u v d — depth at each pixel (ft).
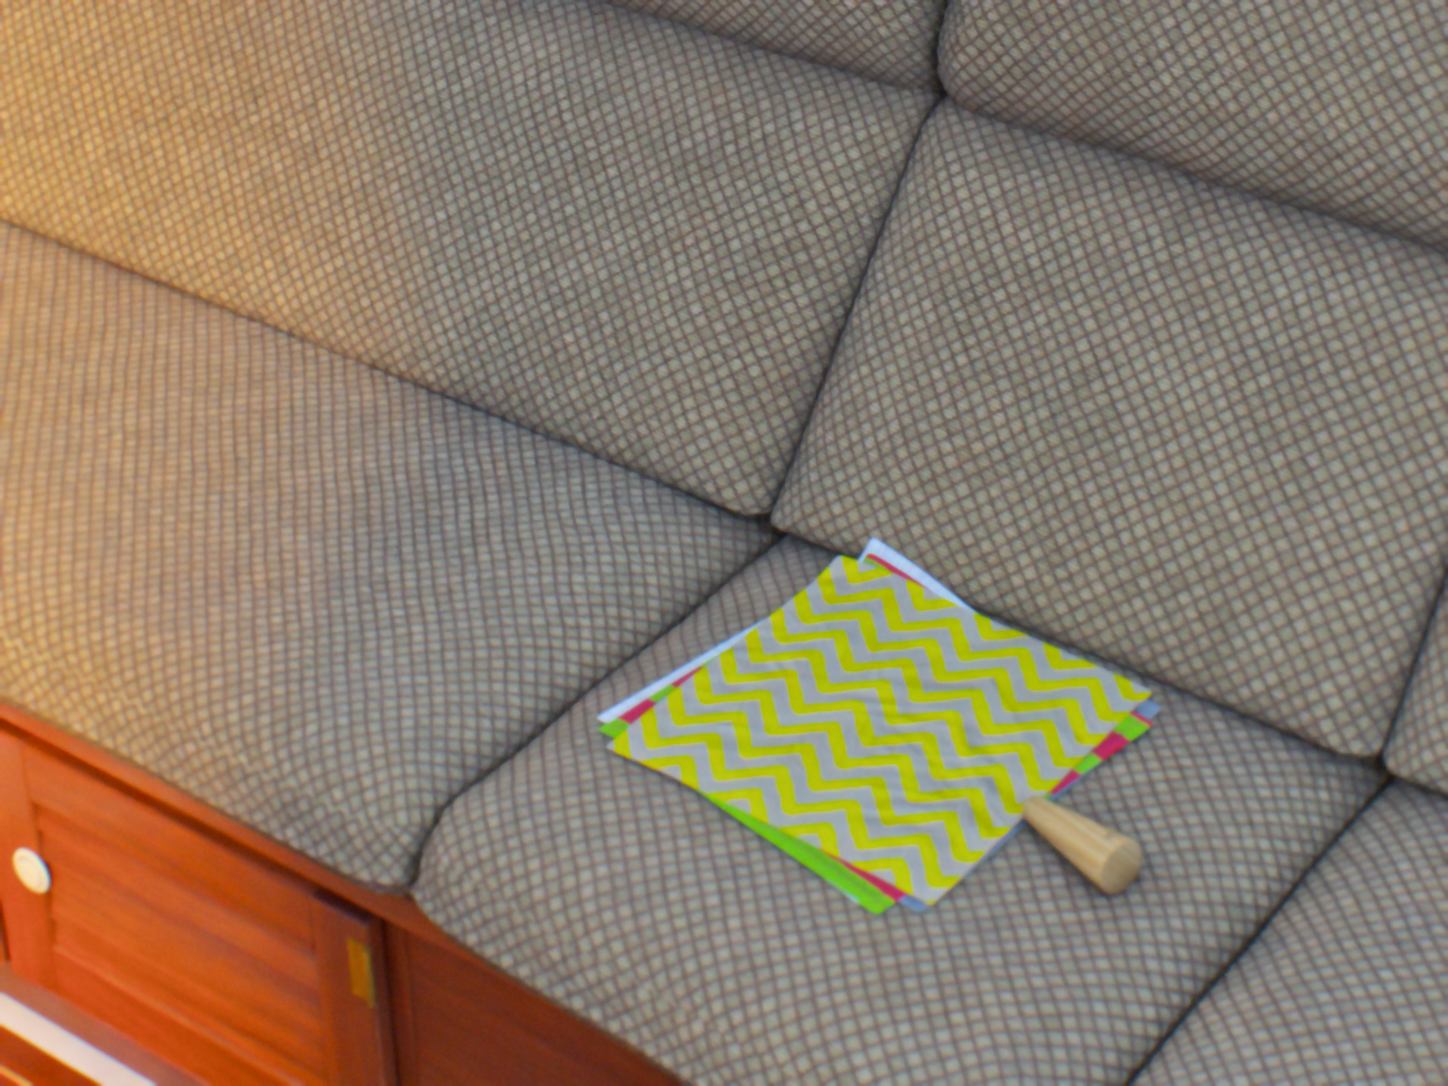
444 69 7.678
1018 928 5.769
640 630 6.701
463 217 7.494
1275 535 6.321
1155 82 6.635
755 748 6.212
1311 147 6.455
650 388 7.098
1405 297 6.390
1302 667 6.219
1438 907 5.780
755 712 6.311
